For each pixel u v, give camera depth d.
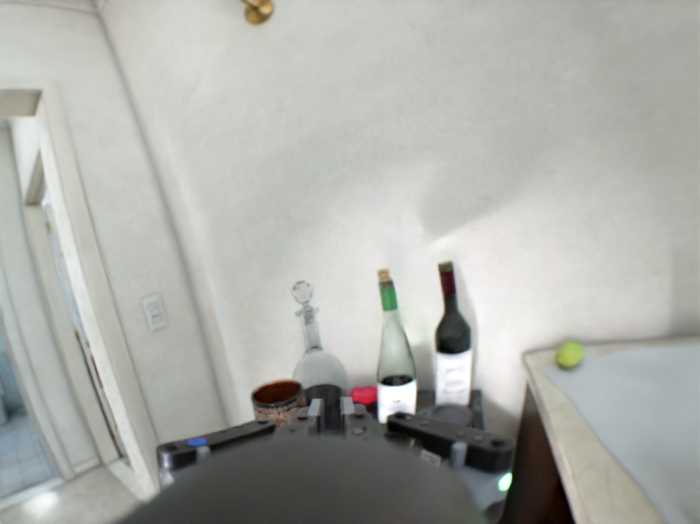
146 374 0.927
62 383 1.890
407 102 0.332
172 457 0.091
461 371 0.265
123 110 1.042
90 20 1.027
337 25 0.366
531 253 0.193
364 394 0.487
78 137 0.913
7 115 0.904
